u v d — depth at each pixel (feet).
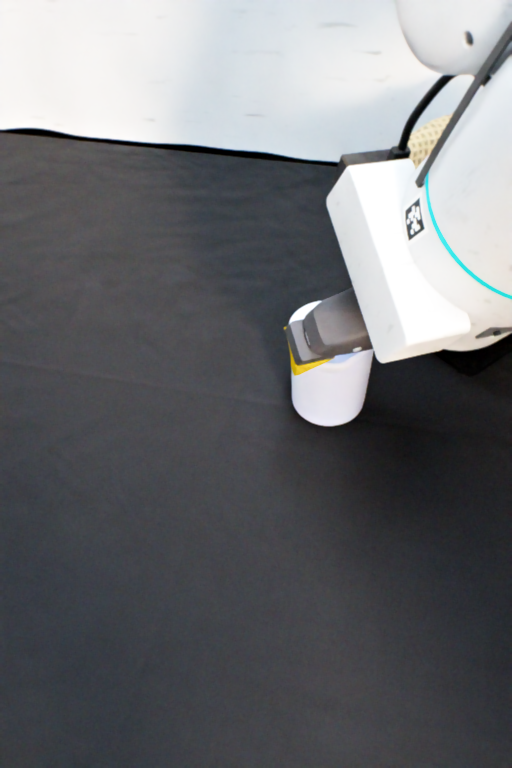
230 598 1.594
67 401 2.037
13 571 1.646
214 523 1.738
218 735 1.386
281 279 2.450
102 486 1.820
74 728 1.397
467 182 0.948
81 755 1.362
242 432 1.949
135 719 1.409
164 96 3.037
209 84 2.960
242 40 2.807
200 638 1.528
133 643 1.521
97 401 2.037
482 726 1.396
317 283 2.433
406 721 1.403
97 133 3.218
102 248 2.592
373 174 1.139
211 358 2.164
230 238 2.634
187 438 1.934
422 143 2.050
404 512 1.757
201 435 1.942
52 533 1.720
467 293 1.069
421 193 1.066
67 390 2.069
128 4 2.794
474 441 1.921
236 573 1.639
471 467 1.857
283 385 2.079
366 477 1.836
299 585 1.617
